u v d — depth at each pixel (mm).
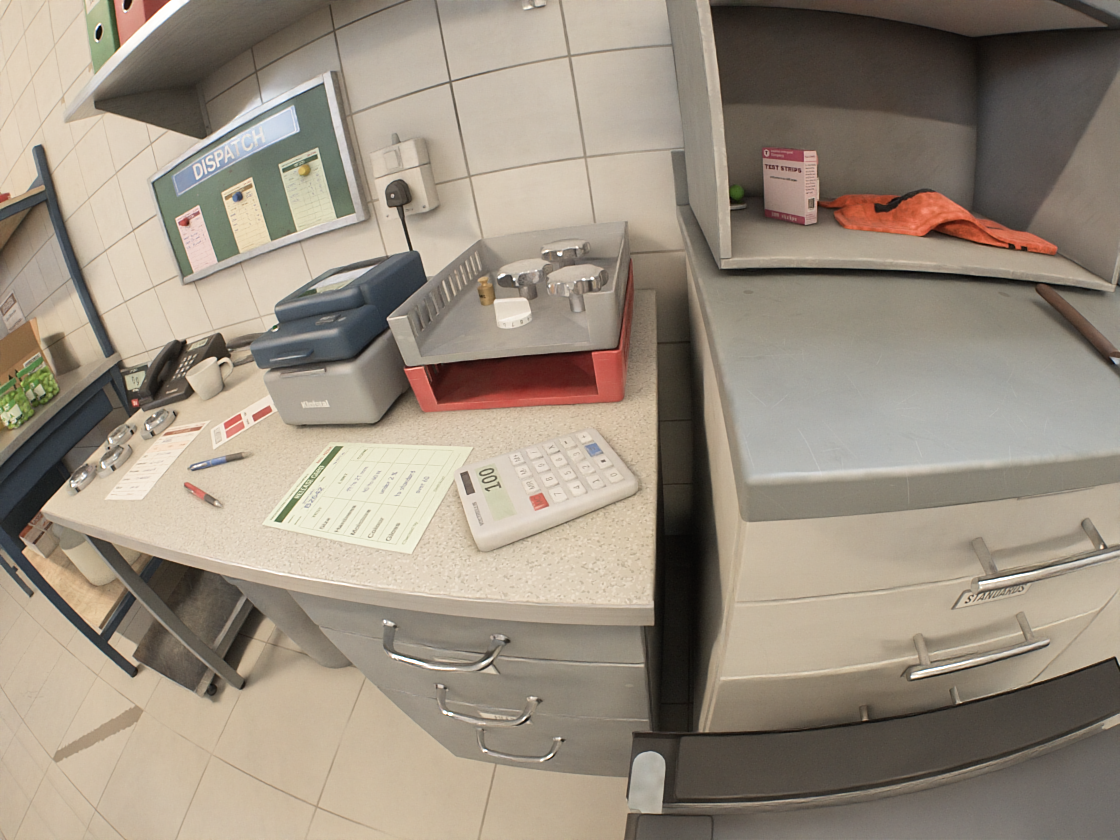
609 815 735
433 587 356
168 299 940
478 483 424
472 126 679
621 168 700
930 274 367
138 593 743
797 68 499
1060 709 230
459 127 682
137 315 982
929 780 256
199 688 925
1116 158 230
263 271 874
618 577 343
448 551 386
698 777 298
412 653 502
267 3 429
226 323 967
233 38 493
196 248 830
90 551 1018
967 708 274
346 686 1027
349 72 621
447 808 766
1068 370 214
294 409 566
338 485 479
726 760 305
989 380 221
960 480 178
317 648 1000
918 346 262
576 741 624
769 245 406
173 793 702
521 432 513
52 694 862
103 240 838
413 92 646
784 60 496
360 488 470
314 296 534
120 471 603
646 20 546
